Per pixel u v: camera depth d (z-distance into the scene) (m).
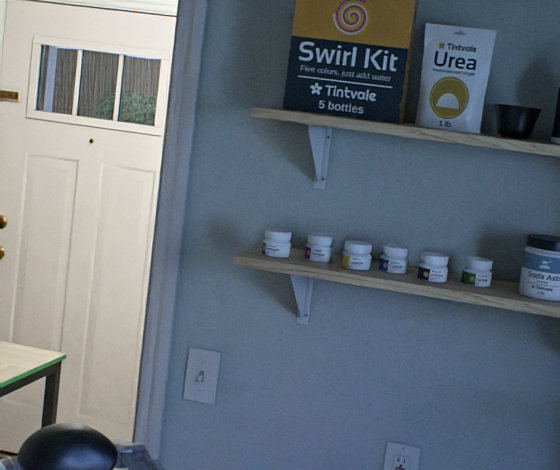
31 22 5.156
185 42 2.424
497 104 2.151
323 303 2.419
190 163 2.455
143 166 5.096
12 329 5.343
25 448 1.725
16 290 5.318
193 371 2.501
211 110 2.435
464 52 2.187
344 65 2.227
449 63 2.193
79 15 5.097
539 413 2.332
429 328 2.369
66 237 5.228
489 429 2.360
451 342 2.361
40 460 1.695
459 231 2.333
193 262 2.480
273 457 2.481
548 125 2.269
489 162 2.304
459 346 2.358
